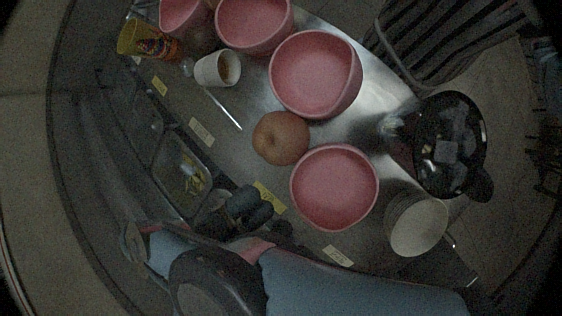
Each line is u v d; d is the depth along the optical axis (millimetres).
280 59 236
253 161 313
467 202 202
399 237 209
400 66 366
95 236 258
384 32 355
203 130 333
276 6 238
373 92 238
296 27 251
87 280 168
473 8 81
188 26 261
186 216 387
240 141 314
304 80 257
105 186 350
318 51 238
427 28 210
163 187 396
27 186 135
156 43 266
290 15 202
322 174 273
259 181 316
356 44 230
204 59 247
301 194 273
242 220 113
